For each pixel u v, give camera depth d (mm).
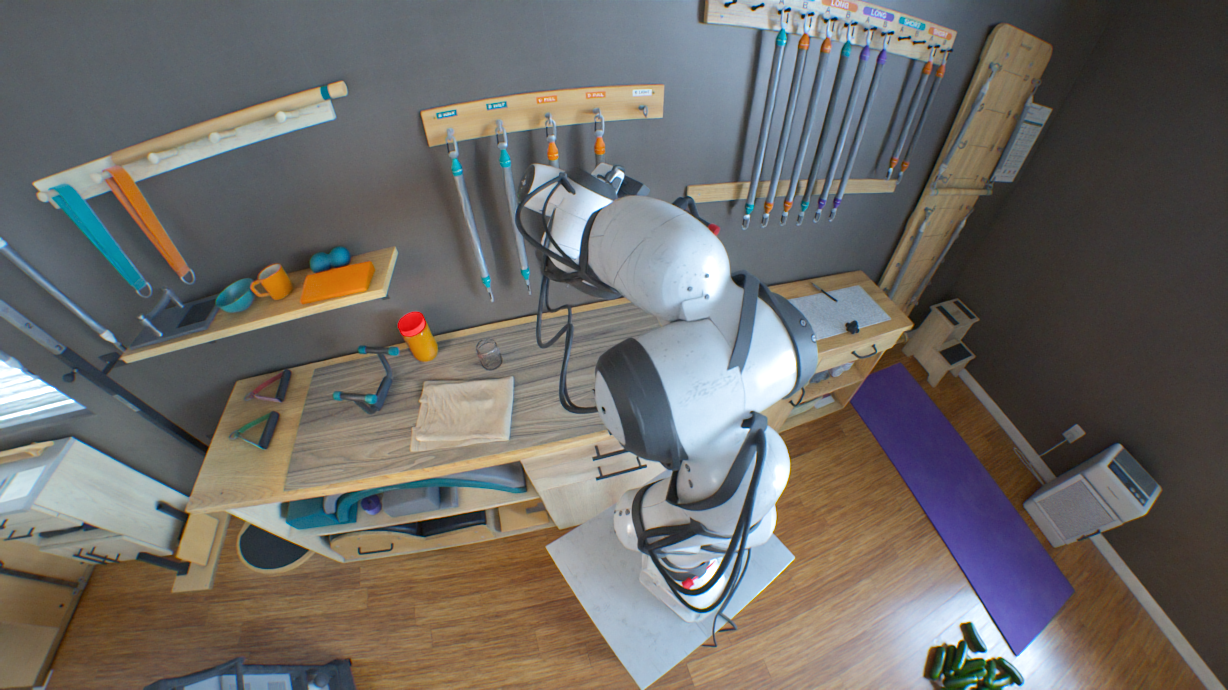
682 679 1181
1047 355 1606
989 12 864
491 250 1087
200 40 464
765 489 309
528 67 762
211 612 1117
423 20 616
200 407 1069
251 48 516
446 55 684
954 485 1680
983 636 1160
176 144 533
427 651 1192
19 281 538
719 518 339
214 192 665
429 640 1224
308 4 510
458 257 1065
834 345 1331
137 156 506
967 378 2162
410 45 643
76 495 857
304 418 962
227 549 1323
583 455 1098
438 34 647
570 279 487
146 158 535
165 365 898
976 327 2053
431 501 1154
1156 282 1045
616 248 358
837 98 958
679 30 785
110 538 975
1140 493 1027
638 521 501
